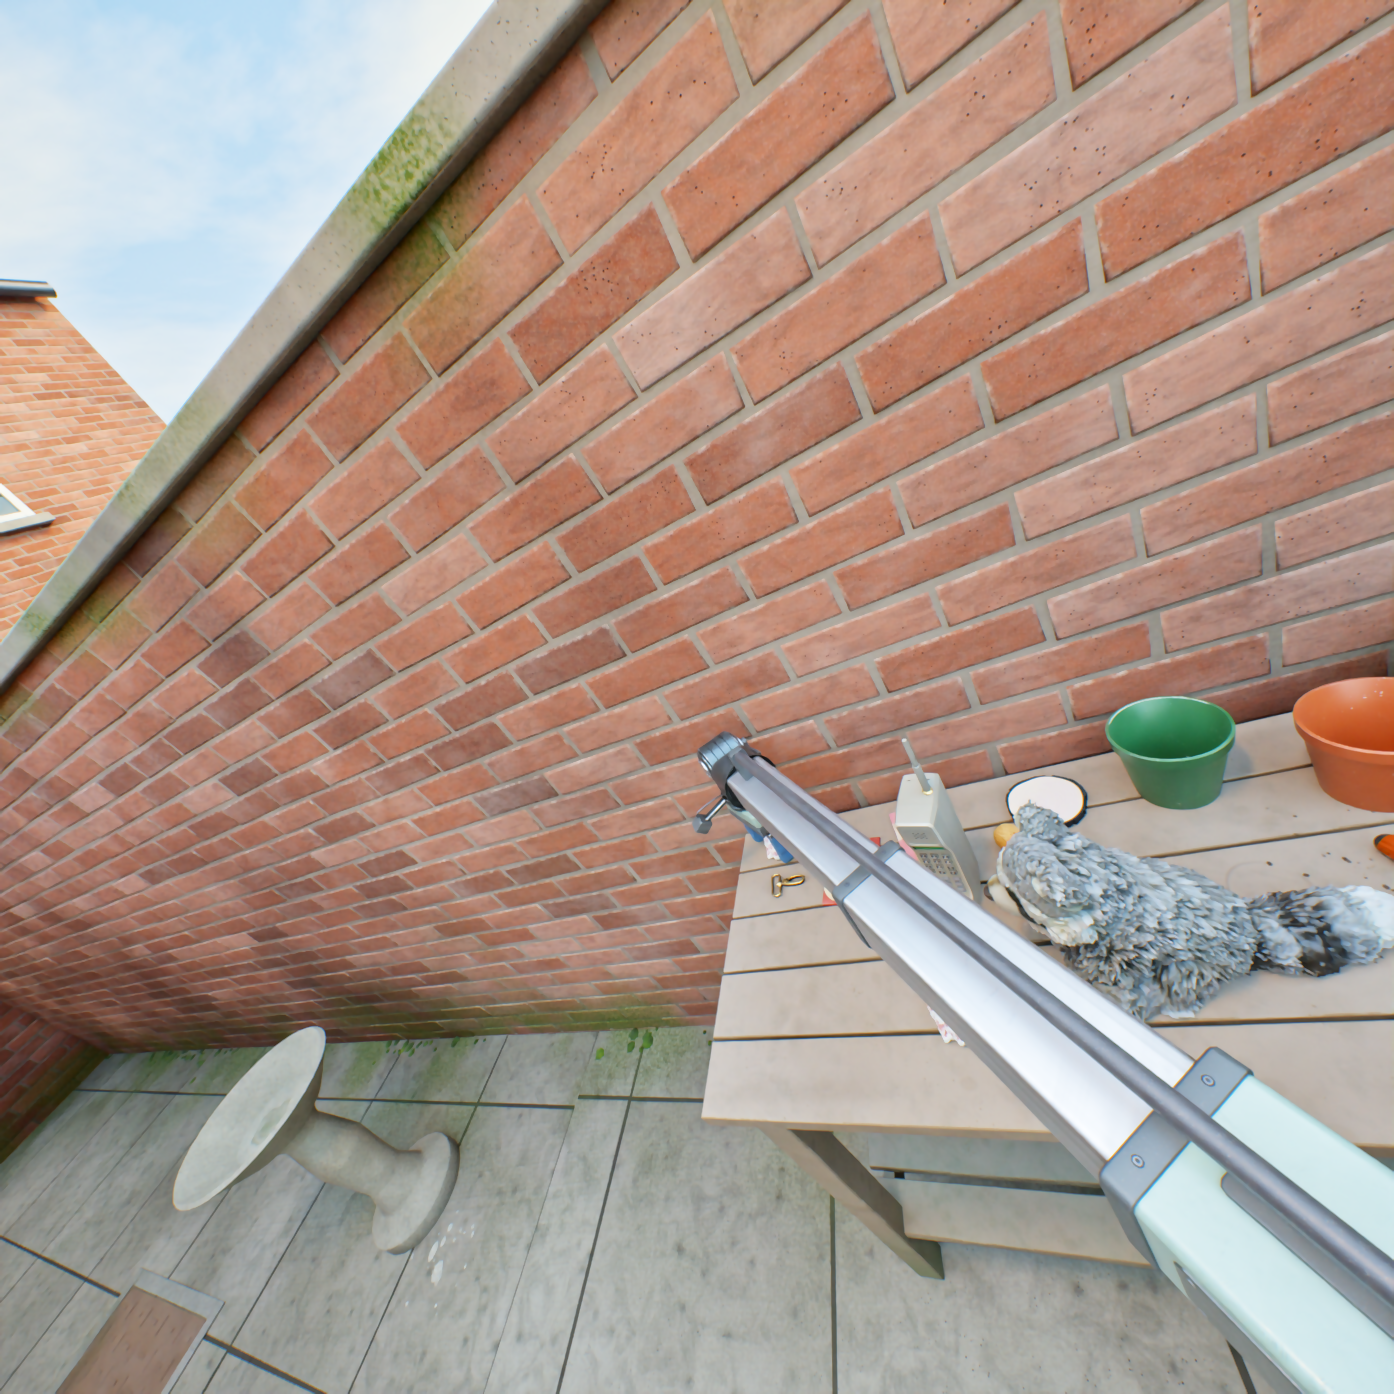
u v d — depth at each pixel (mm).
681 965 1381
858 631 745
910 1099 557
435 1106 1832
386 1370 1270
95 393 4830
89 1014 3082
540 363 628
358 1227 1612
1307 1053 444
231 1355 1499
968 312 524
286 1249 1684
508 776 1079
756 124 478
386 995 1943
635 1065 1568
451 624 881
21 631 1080
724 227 523
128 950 2239
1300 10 390
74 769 1425
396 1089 1991
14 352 4443
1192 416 538
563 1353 1126
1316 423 520
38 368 4542
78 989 2797
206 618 988
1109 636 680
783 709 847
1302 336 488
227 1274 1721
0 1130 3216
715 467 655
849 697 810
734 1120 629
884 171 481
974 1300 903
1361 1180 220
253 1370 1434
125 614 1029
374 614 904
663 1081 1486
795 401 598
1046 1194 811
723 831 1047
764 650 794
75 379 4737
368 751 1122
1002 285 508
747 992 750
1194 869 590
